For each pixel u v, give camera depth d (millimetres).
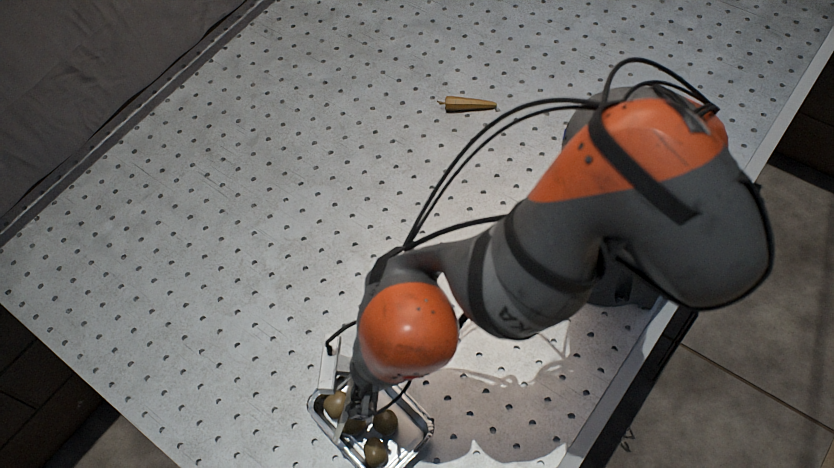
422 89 1648
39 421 2071
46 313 1436
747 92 1559
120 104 1704
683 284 654
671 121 629
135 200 1560
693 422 2086
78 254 1501
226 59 1755
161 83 1734
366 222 1477
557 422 1234
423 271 926
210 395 1316
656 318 1317
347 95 1659
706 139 631
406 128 1609
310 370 1323
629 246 671
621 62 838
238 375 1331
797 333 2193
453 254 816
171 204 1546
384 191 1512
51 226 1545
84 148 1650
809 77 1569
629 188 637
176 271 1458
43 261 1501
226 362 1346
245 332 1375
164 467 2159
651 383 2156
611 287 1294
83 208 1562
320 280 1418
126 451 2195
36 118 1520
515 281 736
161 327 1396
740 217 626
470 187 1498
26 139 1528
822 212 2397
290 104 1661
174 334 1386
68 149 1629
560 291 733
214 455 1258
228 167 1583
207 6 1775
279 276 1431
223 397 1312
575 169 670
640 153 628
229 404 1304
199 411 1302
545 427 1231
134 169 1605
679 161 618
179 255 1477
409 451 1231
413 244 940
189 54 1776
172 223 1520
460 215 1465
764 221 674
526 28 1717
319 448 1248
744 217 628
